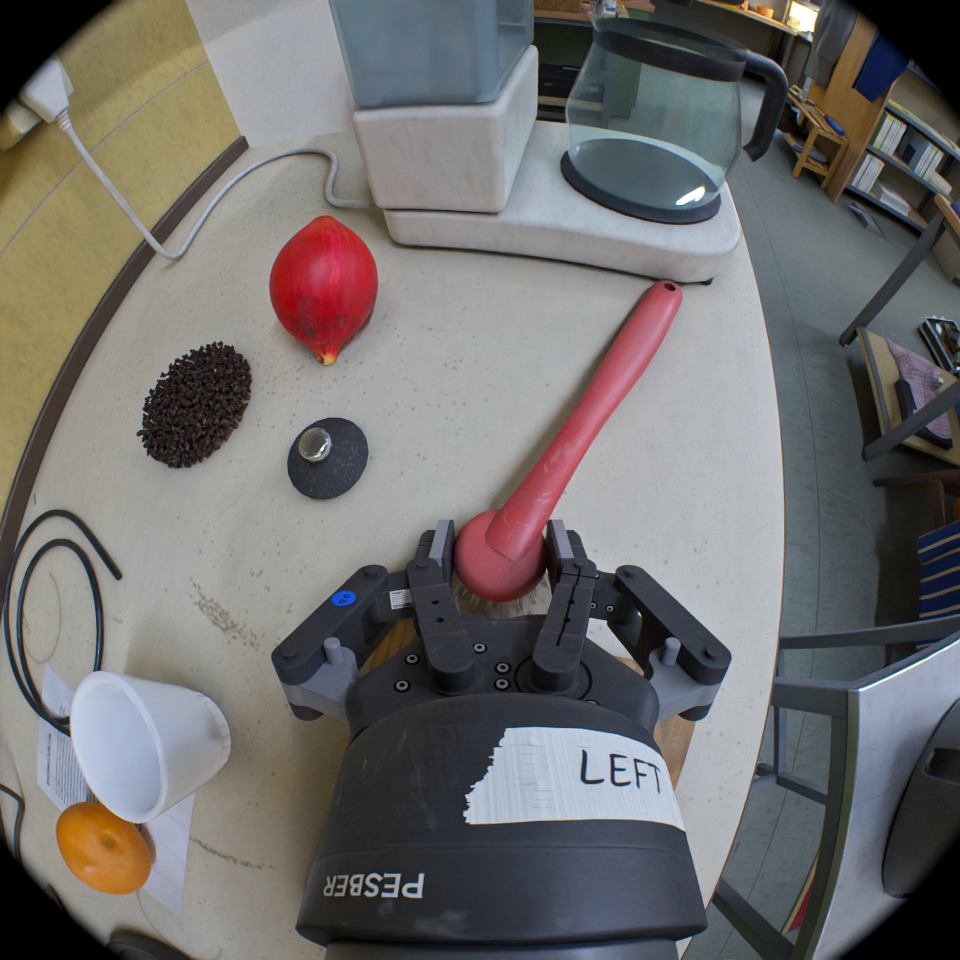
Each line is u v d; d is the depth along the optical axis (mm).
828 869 182
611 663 110
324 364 263
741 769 169
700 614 202
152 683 156
